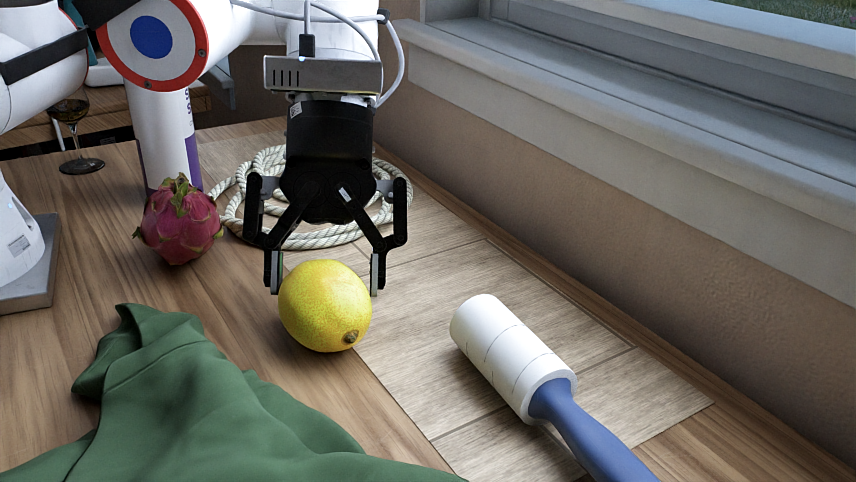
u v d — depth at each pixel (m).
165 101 0.734
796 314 0.529
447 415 0.515
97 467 0.409
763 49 0.516
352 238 0.733
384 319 0.617
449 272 0.690
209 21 0.488
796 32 0.509
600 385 0.550
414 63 0.888
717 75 0.632
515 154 0.775
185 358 0.470
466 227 0.774
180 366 0.464
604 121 0.604
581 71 0.692
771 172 0.485
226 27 0.518
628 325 0.623
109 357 0.538
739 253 0.558
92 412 0.509
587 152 0.658
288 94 0.582
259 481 0.387
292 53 0.575
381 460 0.410
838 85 0.528
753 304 0.558
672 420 0.519
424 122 0.928
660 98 0.622
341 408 0.519
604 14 0.704
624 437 0.502
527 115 0.720
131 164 0.896
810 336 0.523
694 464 0.483
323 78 0.522
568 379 0.497
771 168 0.488
